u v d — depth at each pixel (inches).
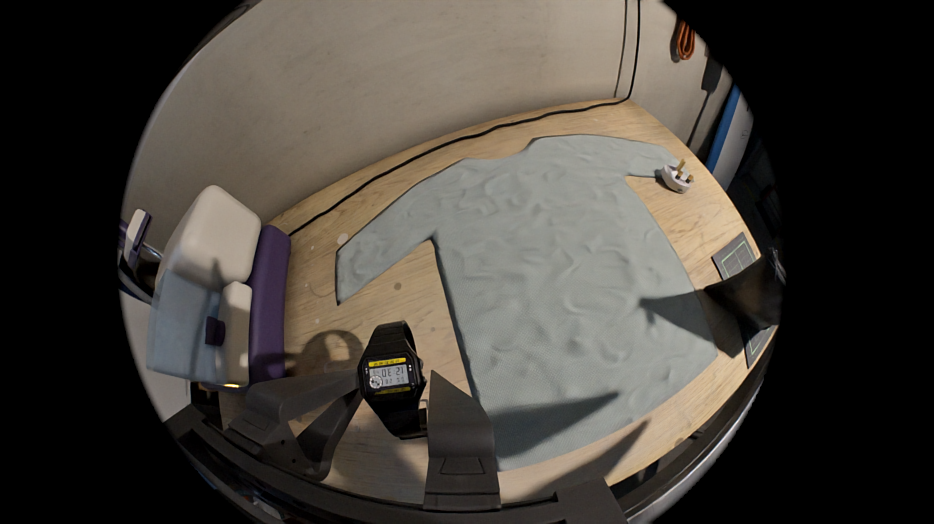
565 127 12.93
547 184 11.09
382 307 10.43
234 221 8.88
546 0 6.87
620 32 8.05
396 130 14.07
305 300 11.81
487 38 9.39
